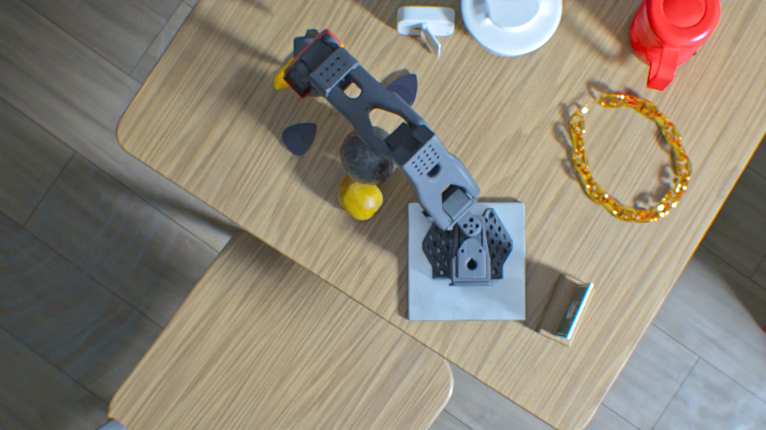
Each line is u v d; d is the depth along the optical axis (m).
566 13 1.407
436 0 1.408
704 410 2.112
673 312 2.126
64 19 2.170
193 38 1.405
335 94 1.195
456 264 1.305
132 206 2.142
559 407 1.371
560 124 1.397
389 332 1.671
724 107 1.398
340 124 1.397
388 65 1.402
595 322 1.378
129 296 2.129
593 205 1.389
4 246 2.136
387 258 1.384
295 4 1.408
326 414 1.662
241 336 1.670
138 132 1.396
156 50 2.165
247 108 1.398
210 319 1.672
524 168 1.392
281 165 1.393
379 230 1.387
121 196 2.143
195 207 2.142
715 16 1.259
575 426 1.369
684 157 1.386
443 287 1.372
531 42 1.312
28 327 2.124
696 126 1.396
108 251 2.135
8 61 2.163
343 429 1.660
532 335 1.377
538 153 1.394
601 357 1.375
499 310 1.370
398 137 1.174
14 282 2.131
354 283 1.382
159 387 1.665
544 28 1.313
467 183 1.232
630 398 2.114
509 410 2.112
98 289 2.130
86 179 2.146
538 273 1.383
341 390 1.664
